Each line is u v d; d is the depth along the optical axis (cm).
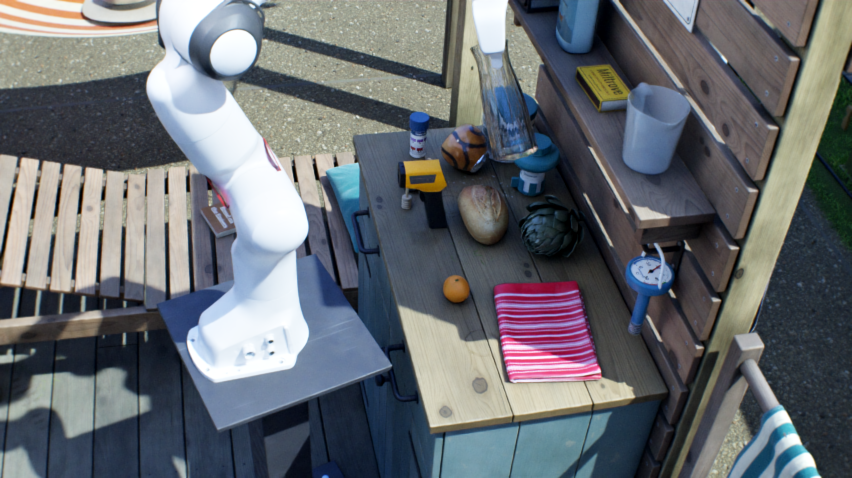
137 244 272.0
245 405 168.4
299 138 371.3
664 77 160.0
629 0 170.2
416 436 184.8
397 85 403.5
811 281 326.8
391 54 422.4
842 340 305.7
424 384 168.0
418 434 182.1
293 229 151.0
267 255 153.4
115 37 423.2
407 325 178.4
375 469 258.8
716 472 264.1
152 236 275.9
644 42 167.5
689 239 153.8
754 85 131.9
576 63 177.5
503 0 157.3
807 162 134.6
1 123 369.5
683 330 162.8
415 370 170.4
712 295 152.2
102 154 357.3
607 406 168.3
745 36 132.7
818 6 117.4
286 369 175.3
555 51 180.3
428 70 414.0
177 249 272.4
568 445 175.8
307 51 419.8
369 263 226.1
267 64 410.9
